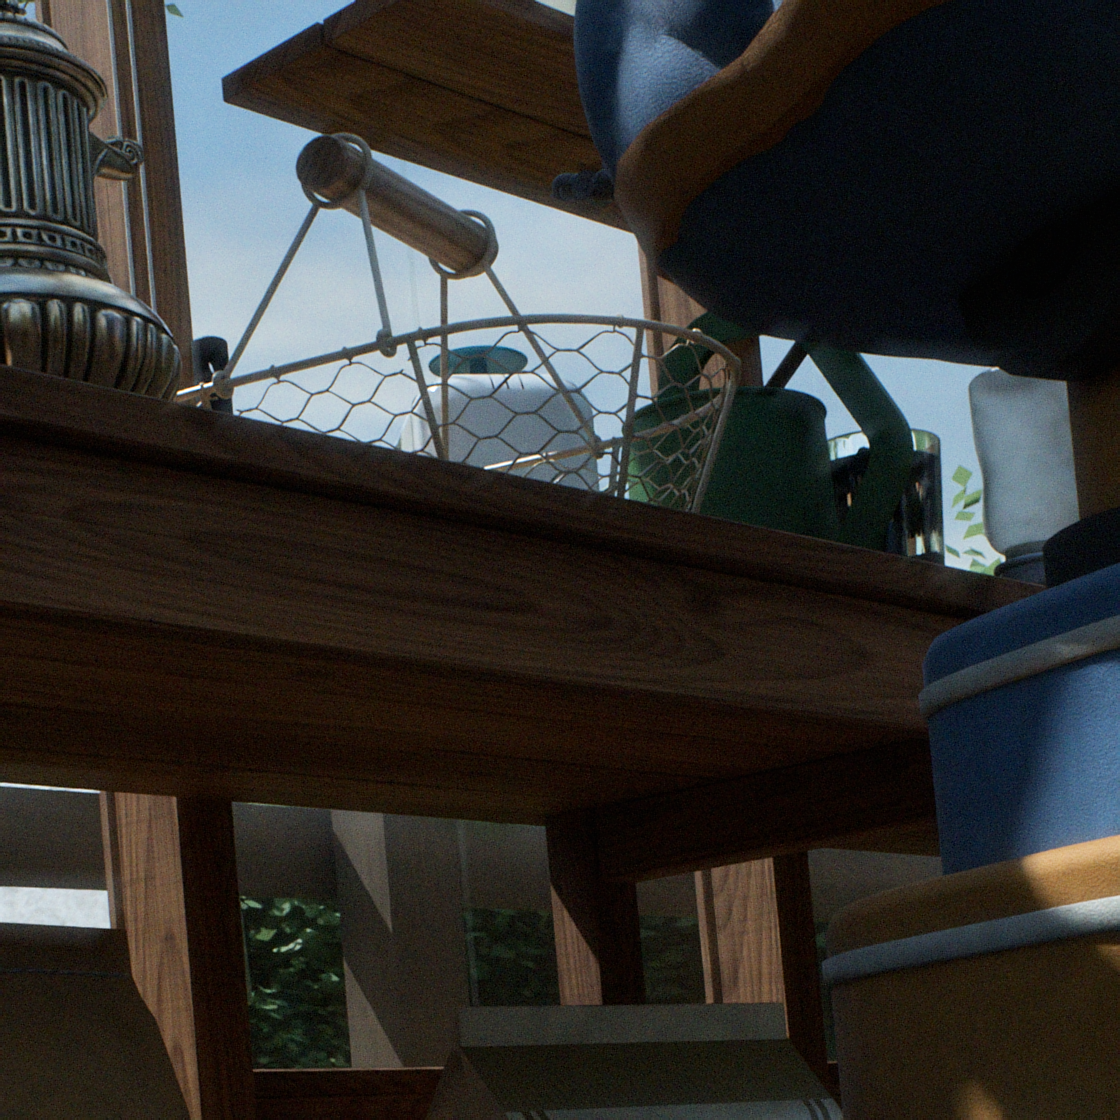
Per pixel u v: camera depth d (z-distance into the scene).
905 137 0.856
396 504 1.001
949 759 0.941
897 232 0.909
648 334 2.166
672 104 0.902
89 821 2.355
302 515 0.970
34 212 1.047
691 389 1.432
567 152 1.865
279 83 1.723
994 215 0.897
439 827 2.533
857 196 0.890
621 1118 1.310
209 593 0.935
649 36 0.908
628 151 0.927
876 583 1.199
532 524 1.044
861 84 0.841
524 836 2.749
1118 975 0.807
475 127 1.812
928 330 0.995
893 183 0.879
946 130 0.848
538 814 1.823
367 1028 2.516
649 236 0.957
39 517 0.886
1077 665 0.873
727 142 0.892
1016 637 0.900
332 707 1.391
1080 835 0.875
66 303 1.021
